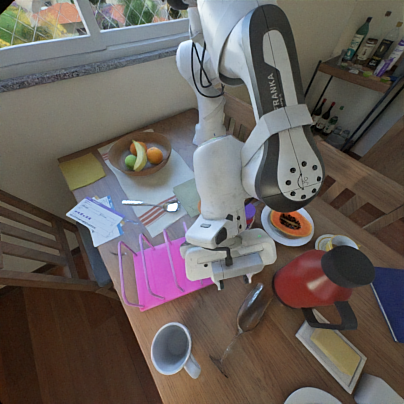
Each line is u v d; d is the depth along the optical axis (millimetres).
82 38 660
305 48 1399
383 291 516
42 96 679
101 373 978
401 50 1291
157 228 628
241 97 1316
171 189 728
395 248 1401
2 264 503
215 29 245
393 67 1412
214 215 312
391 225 1514
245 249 365
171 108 1027
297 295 397
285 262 568
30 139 739
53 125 752
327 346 419
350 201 696
